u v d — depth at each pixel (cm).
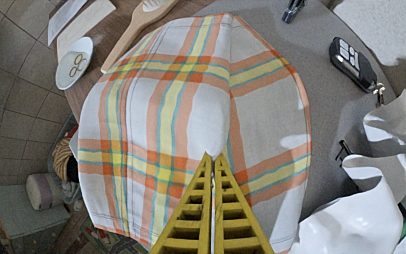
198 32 13.1
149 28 19.1
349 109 11.6
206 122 9.6
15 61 24.8
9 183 39.5
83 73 17.2
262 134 11.3
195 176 7.8
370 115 8.7
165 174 11.0
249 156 11.4
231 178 7.4
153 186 11.1
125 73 12.4
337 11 13.3
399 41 5.7
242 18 13.6
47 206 61.3
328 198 10.5
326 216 8.1
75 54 19.1
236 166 11.3
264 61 12.3
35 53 33.8
